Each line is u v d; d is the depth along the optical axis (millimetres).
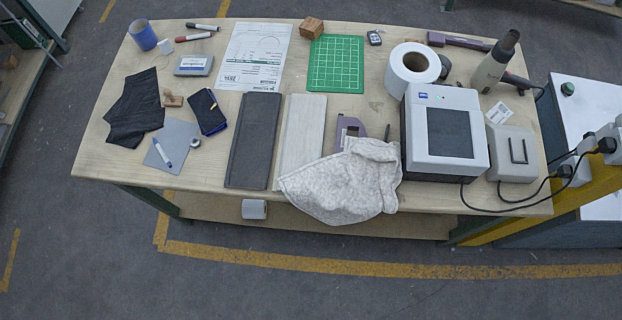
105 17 2407
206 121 933
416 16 2326
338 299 1605
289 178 874
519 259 1655
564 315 1521
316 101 967
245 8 2370
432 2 2391
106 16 2411
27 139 1973
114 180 905
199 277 1644
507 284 1606
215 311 1578
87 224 1744
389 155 829
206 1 2417
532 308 1549
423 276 1640
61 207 1782
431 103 842
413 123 806
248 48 1077
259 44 1082
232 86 1018
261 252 1698
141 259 1674
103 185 1839
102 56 2237
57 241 1699
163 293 1607
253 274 1654
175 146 939
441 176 846
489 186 887
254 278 1646
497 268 1642
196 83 1026
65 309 1546
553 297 1564
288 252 1698
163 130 960
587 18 2401
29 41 1979
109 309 1561
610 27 2375
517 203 866
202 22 1132
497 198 873
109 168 916
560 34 2303
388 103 990
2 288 1566
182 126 964
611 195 968
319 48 1069
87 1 2513
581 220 942
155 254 1687
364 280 1640
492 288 1602
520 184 887
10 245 1675
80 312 1545
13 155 1925
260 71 1038
